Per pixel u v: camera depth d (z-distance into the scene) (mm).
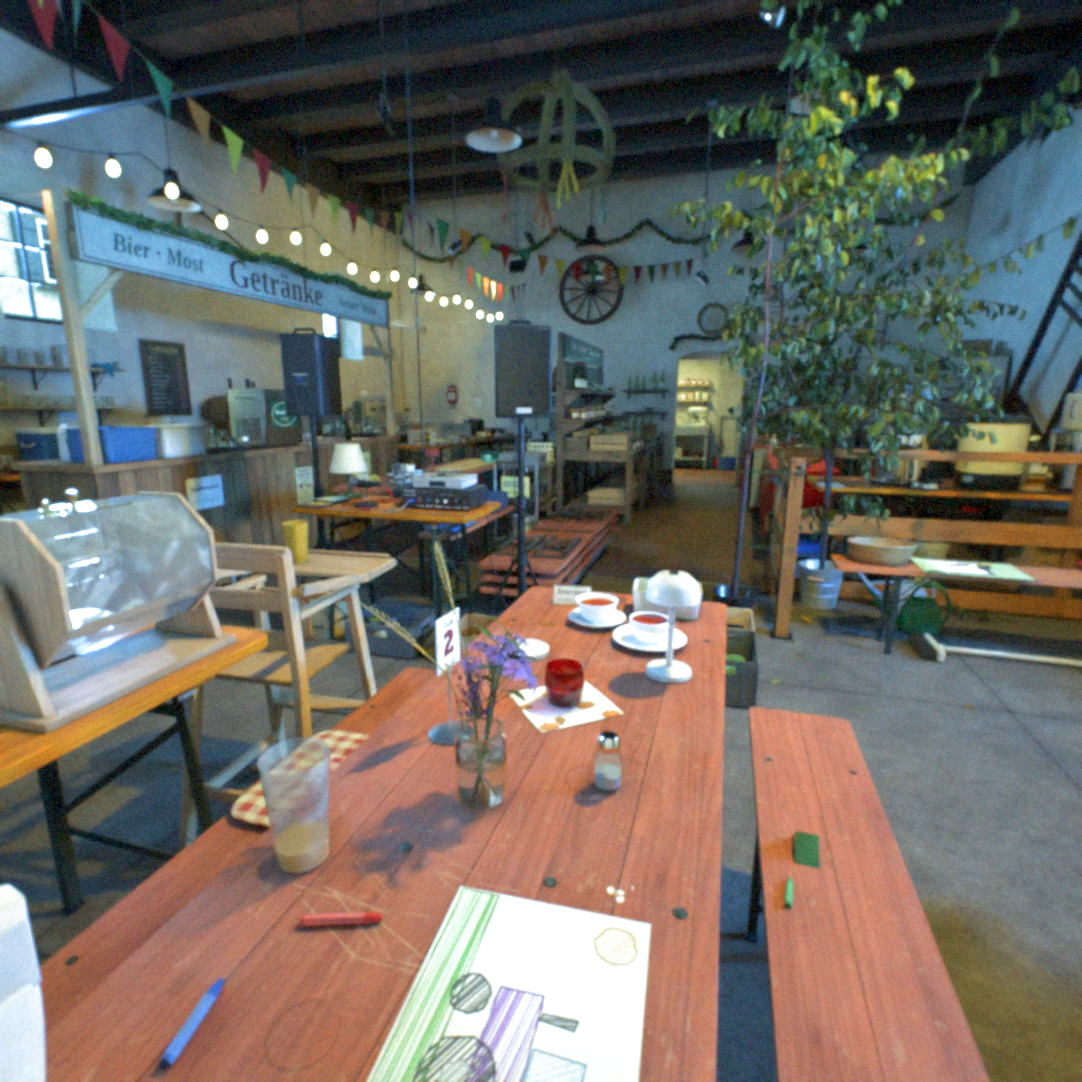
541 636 1431
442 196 9487
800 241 3438
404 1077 494
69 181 5442
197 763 1322
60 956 933
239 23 5527
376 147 7687
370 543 3587
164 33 5324
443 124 7294
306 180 8157
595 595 1555
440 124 7304
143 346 6165
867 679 2970
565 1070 499
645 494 8971
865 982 893
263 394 4692
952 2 4986
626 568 4957
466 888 686
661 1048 518
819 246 2791
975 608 3927
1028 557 4184
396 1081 491
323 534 3673
